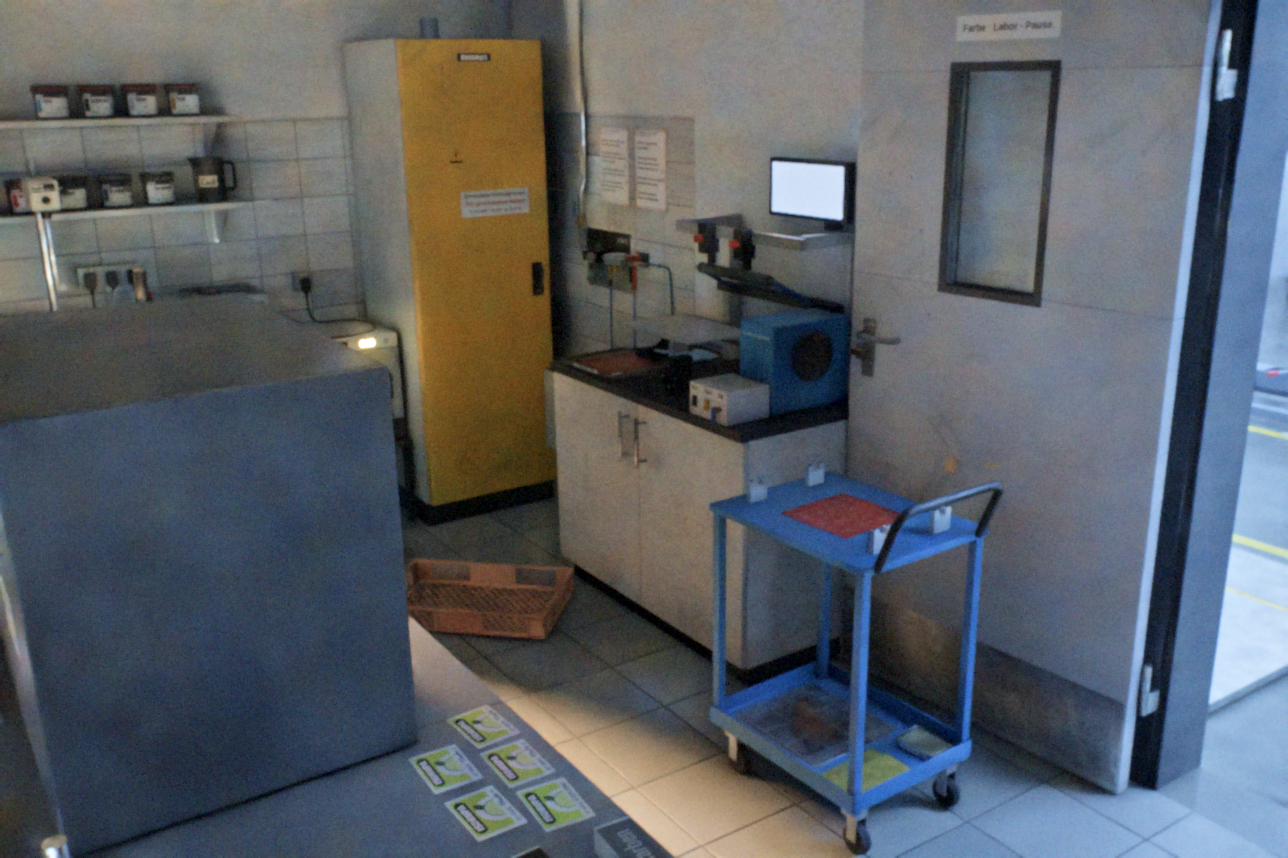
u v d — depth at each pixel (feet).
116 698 4.630
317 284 16.329
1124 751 9.780
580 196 15.800
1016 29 9.261
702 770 10.369
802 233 12.485
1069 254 9.270
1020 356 9.813
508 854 4.712
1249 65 8.257
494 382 16.008
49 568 4.376
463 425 15.897
